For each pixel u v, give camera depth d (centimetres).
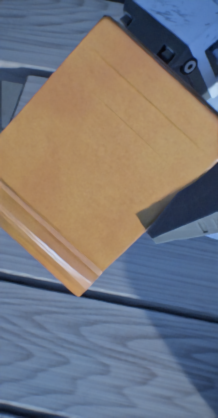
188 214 36.4
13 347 59.7
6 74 73.5
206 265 62.8
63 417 57.5
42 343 59.8
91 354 59.4
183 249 63.5
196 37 37.7
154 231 37.1
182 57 37.9
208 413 57.3
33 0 75.9
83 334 60.2
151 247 63.6
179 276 62.4
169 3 38.9
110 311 61.0
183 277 62.3
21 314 60.9
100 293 62.1
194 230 36.8
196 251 63.4
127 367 58.9
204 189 36.2
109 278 62.3
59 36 73.8
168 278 62.3
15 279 63.1
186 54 38.0
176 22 38.4
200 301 61.4
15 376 58.7
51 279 62.4
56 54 72.8
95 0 75.8
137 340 59.9
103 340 59.9
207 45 38.4
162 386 58.3
